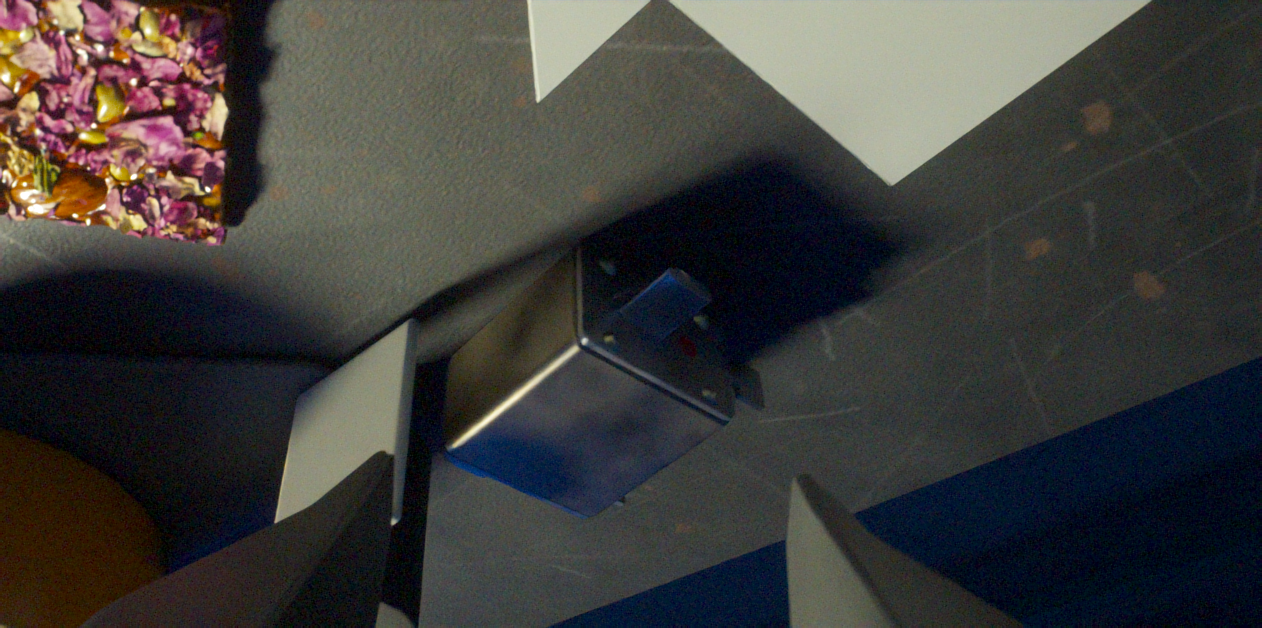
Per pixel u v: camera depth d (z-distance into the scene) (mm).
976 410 315
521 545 352
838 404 311
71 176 236
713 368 273
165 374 286
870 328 290
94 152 230
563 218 260
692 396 261
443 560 356
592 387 256
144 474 315
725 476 331
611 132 244
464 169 249
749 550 359
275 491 322
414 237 262
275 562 147
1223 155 255
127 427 300
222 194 244
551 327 256
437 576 362
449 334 285
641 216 261
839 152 250
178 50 213
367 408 265
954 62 234
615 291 263
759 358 296
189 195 242
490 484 329
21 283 267
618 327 256
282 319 279
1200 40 233
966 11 225
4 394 289
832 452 326
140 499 323
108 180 238
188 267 265
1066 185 260
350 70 230
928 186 258
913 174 256
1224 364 307
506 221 260
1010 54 233
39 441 297
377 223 259
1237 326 296
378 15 222
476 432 265
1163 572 1732
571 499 285
